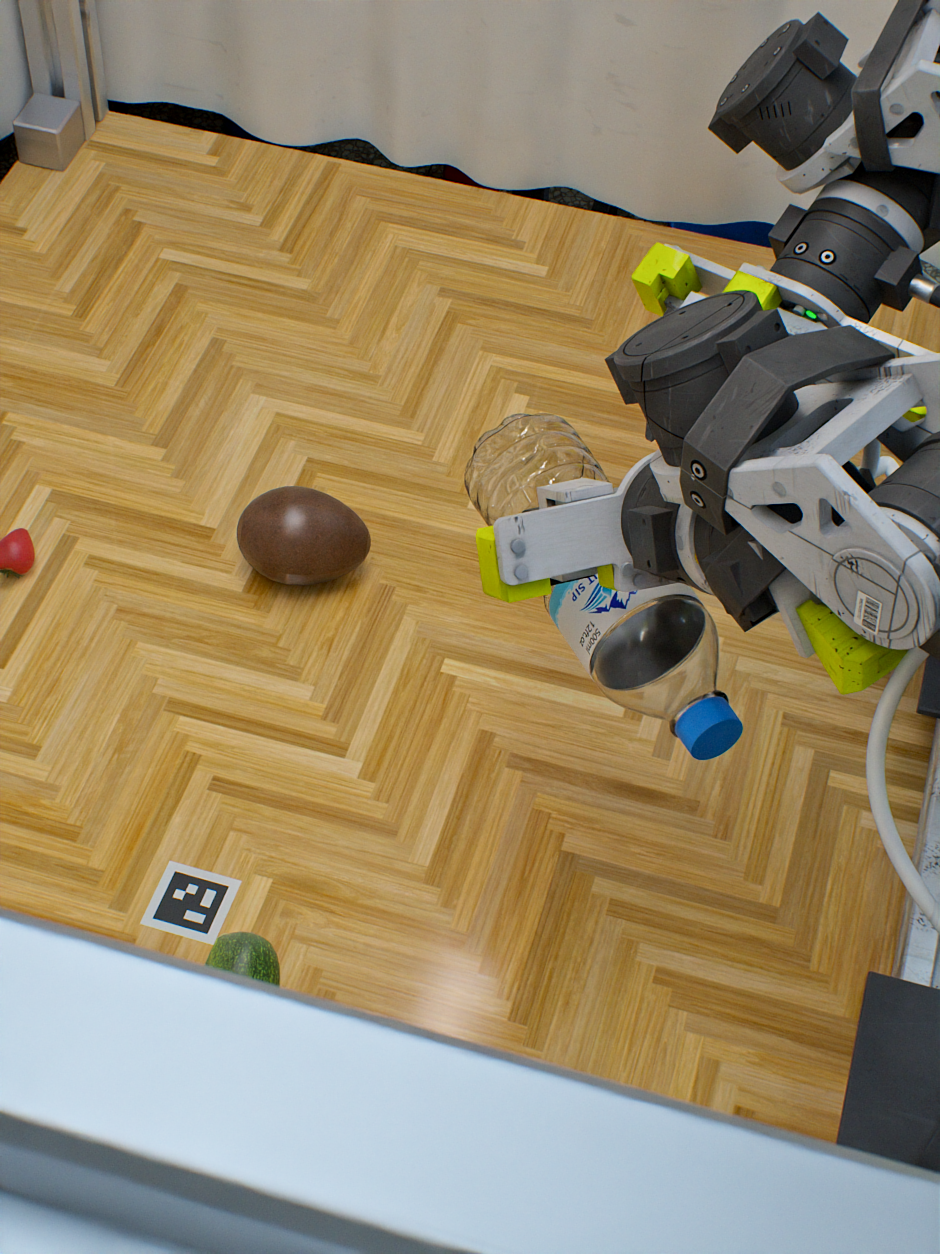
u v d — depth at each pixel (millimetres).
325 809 1067
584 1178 116
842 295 919
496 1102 119
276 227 1382
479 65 1347
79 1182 119
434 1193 115
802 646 718
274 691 1118
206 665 1129
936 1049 932
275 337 1309
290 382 1282
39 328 1309
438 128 1409
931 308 1343
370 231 1382
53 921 1019
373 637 1146
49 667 1126
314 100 1414
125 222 1382
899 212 925
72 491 1215
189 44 1426
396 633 1148
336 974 1003
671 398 706
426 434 1254
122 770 1081
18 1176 121
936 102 872
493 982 1002
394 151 1424
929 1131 905
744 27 1270
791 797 1080
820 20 912
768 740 1104
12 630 1142
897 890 1043
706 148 1345
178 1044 121
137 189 1406
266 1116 118
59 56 1388
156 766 1083
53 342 1301
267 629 1148
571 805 1073
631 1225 114
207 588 1167
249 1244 118
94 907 1025
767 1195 115
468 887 1038
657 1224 114
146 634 1143
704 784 1084
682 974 1007
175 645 1138
